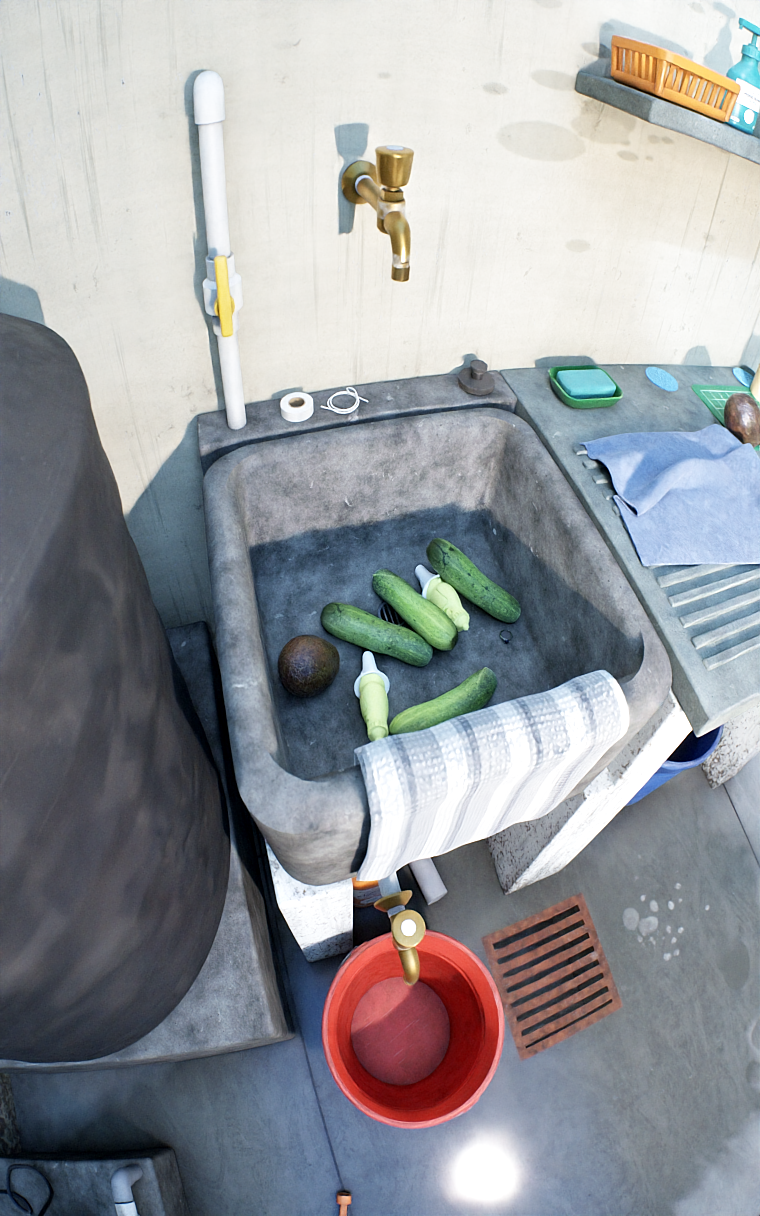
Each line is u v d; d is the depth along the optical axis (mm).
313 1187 779
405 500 854
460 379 835
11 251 506
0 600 270
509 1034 975
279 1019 787
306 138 551
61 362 399
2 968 318
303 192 601
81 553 356
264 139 537
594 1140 836
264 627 816
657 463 767
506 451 826
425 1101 773
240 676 542
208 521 665
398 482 826
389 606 873
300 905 658
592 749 535
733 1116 825
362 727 744
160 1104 837
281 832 476
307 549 858
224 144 525
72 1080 827
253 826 1198
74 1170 626
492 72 536
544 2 470
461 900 1136
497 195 669
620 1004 1003
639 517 699
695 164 675
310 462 753
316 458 752
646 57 453
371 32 472
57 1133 751
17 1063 589
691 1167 772
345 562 897
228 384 701
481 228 701
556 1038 968
